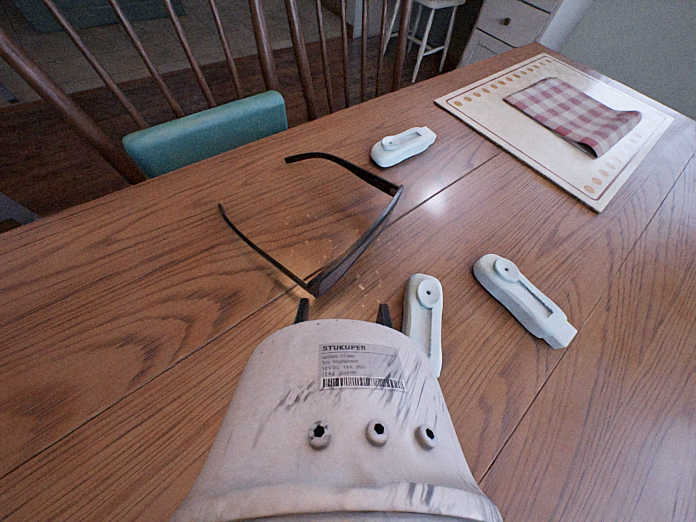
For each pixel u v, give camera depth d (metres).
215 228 0.234
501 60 0.499
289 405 0.060
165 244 0.220
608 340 0.224
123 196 0.240
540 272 0.252
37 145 1.220
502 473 0.167
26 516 0.133
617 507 0.165
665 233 0.303
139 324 0.186
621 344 0.224
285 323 0.199
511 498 0.161
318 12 0.589
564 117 0.396
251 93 1.635
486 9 1.513
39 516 0.134
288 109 1.596
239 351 0.185
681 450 0.186
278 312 0.202
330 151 0.305
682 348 0.229
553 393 0.196
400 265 0.237
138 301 0.194
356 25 2.156
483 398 0.189
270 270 0.220
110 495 0.141
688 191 0.352
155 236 0.223
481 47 1.641
